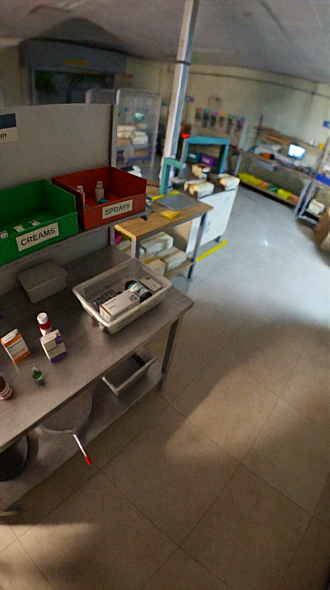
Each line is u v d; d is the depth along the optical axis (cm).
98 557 77.5
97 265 106.2
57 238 66.2
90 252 112.2
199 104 555.4
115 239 226.3
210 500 105.9
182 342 187.1
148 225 153.1
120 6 193.8
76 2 180.4
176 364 171.6
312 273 296.7
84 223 71.3
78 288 82.5
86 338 77.1
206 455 125.6
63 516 89.2
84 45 379.4
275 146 489.6
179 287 234.9
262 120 476.9
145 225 152.6
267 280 266.4
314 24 152.1
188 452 126.0
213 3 166.4
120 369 133.4
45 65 343.0
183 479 113.8
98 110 73.0
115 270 93.3
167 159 172.6
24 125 57.7
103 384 125.2
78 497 98.2
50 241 64.7
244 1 149.3
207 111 523.6
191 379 164.0
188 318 206.7
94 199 91.6
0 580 58.4
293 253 329.2
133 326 84.0
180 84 148.2
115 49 418.5
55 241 66.2
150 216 163.6
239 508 103.0
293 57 270.9
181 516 98.4
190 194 216.0
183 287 235.8
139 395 123.8
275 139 464.7
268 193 553.1
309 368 181.5
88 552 78.5
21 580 61.2
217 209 255.1
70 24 249.3
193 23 117.2
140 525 92.7
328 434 138.3
